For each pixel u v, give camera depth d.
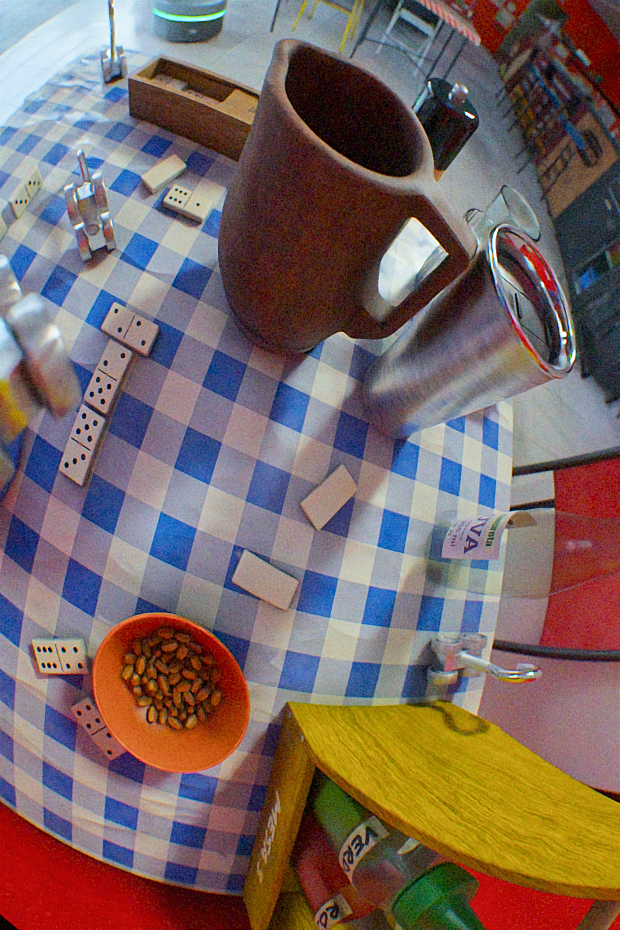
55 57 1.089
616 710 0.227
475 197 2.029
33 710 0.101
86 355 0.215
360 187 0.136
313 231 0.160
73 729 0.112
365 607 0.239
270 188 0.152
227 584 0.208
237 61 1.581
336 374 0.298
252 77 1.566
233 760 0.155
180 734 0.141
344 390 0.296
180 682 0.155
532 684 0.409
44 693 0.113
